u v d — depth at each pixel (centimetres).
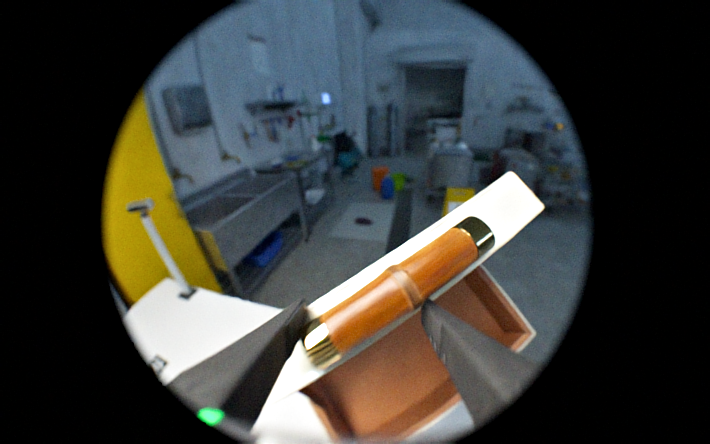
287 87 293.4
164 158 147.2
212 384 5.1
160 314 69.6
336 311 10.5
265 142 261.3
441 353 8.9
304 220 263.5
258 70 233.1
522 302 153.6
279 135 287.5
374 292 10.5
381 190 350.4
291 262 226.1
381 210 315.0
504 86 451.8
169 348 57.6
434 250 11.0
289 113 305.3
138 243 98.3
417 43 435.5
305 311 12.3
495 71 442.5
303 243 255.9
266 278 207.2
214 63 176.1
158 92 132.7
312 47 348.5
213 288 148.2
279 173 294.6
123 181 88.3
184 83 152.3
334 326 9.9
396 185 370.3
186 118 148.2
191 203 171.3
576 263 177.3
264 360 7.0
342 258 224.8
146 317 68.0
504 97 463.5
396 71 507.3
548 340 121.2
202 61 163.6
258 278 182.9
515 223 13.8
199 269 136.6
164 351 56.4
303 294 185.7
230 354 6.6
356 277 13.0
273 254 205.9
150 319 67.3
